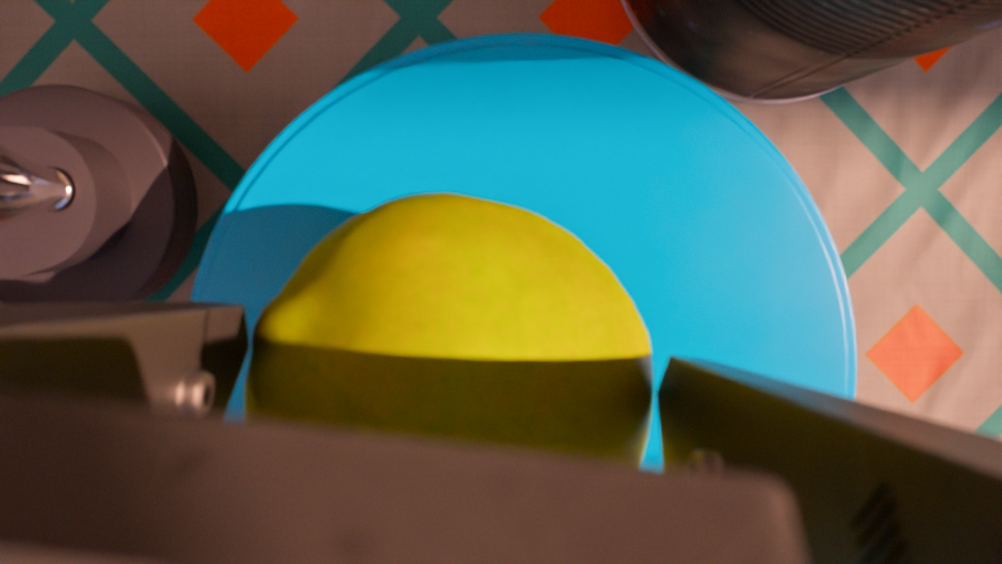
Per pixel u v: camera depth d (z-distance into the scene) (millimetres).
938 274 260
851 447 69
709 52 218
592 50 173
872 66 193
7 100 210
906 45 167
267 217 174
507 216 130
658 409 139
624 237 176
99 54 247
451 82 172
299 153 173
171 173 213
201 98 249
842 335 179
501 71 172
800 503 78
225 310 123
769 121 254
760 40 191
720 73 230
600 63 172
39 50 247
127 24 247
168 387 103
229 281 175
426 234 121
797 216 176
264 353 125
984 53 253
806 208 176
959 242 259
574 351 119
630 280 177
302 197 174
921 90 254
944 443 62
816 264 178
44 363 72
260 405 125
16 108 210
